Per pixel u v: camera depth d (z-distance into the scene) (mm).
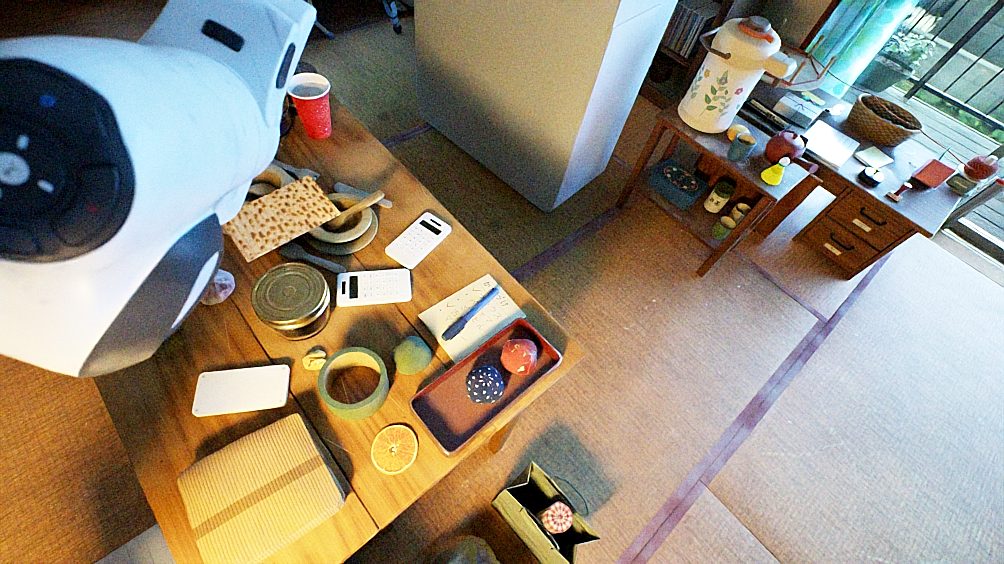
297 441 573
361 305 733
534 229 1795
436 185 1863
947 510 1374
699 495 1310
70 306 197
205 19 262
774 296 1753
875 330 1721
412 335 715
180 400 620
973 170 1595
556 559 1010
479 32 1524
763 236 1895
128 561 567
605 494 1282
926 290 1867
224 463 550
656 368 1521
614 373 1492
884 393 1574
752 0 1927
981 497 1409
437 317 733
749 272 1805
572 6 1235
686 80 2134
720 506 1301
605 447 1355
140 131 168
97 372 234
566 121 1481
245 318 698
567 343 740
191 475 539
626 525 1244
